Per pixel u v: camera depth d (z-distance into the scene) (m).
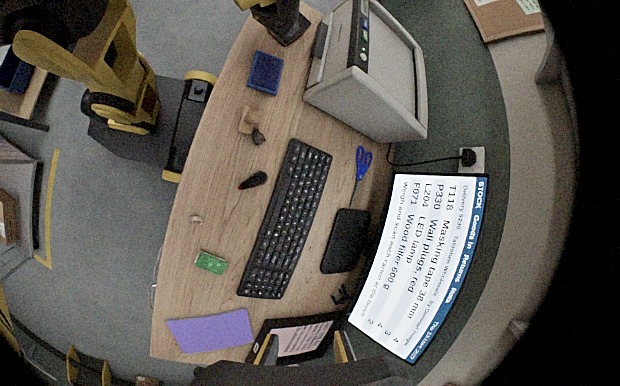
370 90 0.356
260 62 0.466
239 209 0.452
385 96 0.365
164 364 0.875
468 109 0.389
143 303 0.922
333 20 0.482
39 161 0.680
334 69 0.409
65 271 0.715
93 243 0.844
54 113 0.761
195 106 0.933
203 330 0.388
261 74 0.466
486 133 0.317
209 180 0.430
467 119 0.391
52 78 0.734
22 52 0.082
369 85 0.348
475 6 0.274
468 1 0.300
